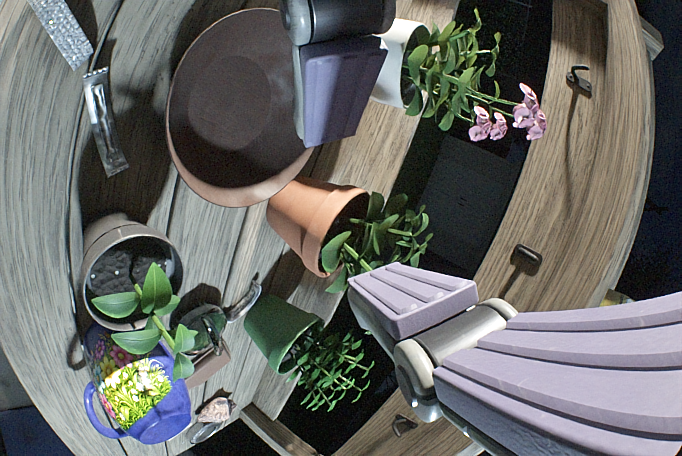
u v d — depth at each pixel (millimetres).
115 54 118
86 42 87
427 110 294
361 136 458
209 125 217
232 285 355
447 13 346
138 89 148
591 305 160
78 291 163
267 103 258
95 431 200
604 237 171
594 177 230
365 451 459
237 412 607
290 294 524
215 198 211
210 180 218
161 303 134
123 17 106
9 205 89
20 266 106
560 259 279
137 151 173
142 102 157
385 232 276
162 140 188
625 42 103
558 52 244
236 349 444
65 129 113
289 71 238
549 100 274
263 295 438
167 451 390
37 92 81
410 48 265
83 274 112
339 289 320
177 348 110
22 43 51
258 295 388
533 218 308
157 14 125
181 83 157
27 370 110
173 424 162
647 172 167
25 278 111
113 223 144
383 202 311
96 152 143
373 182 449
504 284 334
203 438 458
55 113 101
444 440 297
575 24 204
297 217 302
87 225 153
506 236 333
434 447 307
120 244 140
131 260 151
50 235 128
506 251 333
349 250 284
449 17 345
